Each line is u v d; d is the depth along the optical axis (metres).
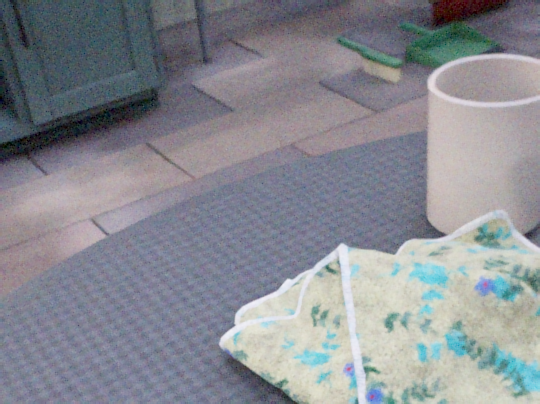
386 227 0.602
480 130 0.521
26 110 2.358
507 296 0.436
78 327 0.547
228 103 2.605
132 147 2.436
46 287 0.586
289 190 0.656
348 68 2.722
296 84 2.665
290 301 0.517
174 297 0.562
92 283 0.584
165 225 0.634
